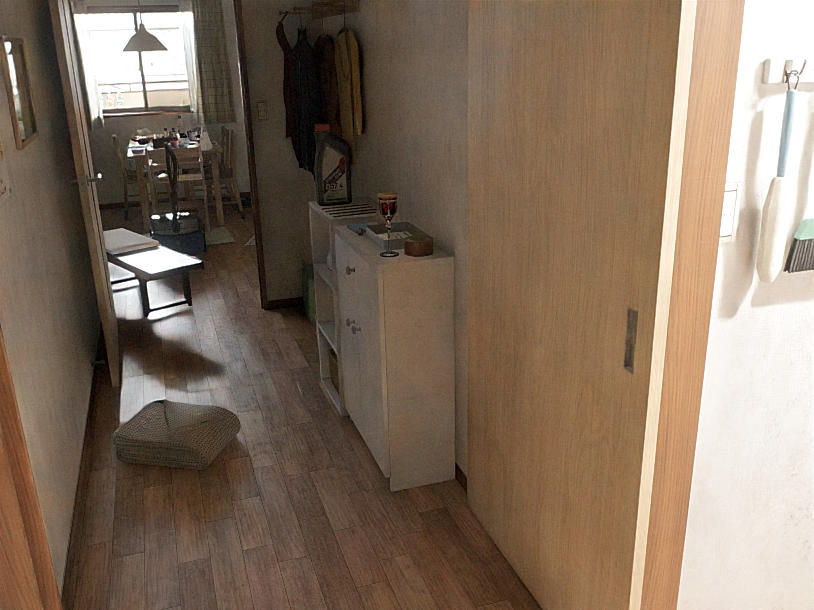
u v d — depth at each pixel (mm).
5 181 2278
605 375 1742
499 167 2140
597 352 1763
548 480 2095
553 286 1926
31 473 1886
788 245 1679
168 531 2672
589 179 1701
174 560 2519
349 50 3433
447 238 2732
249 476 3006
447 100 2564
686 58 1373
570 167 1773
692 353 1619
